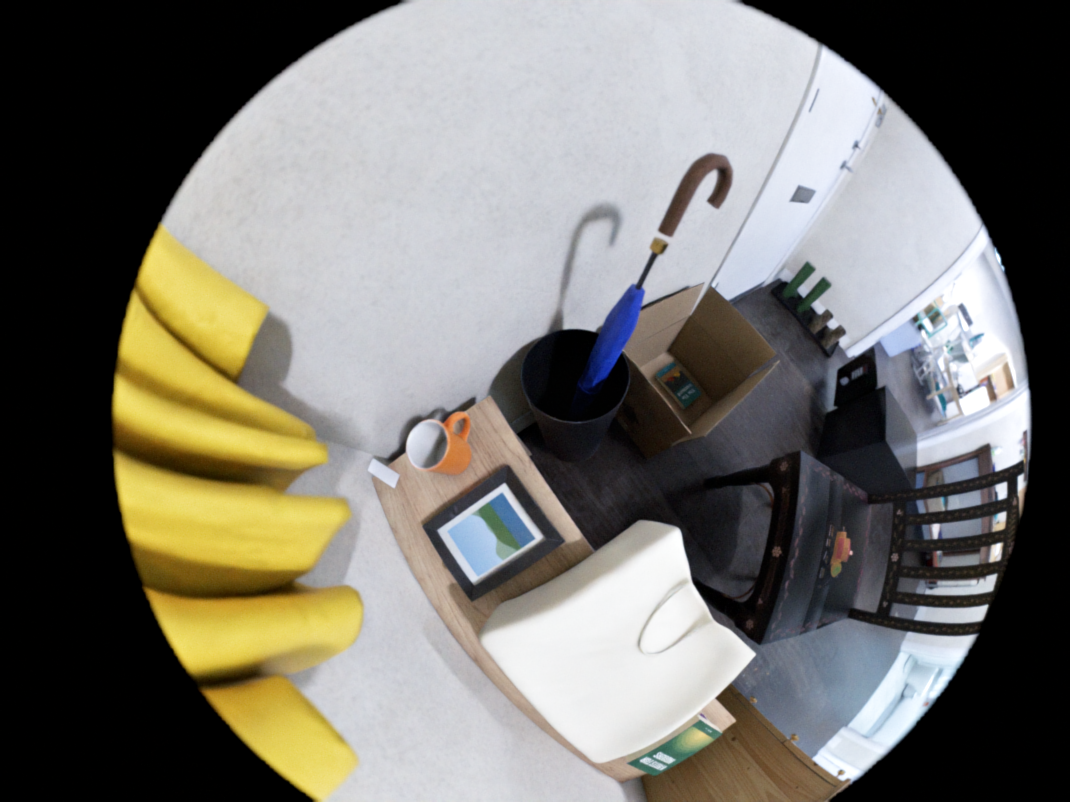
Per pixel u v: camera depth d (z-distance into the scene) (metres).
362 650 0.156
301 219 0.091
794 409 0.934
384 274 0.204
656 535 0.332
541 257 0.327
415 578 0.350
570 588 0.287
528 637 0.250
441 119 0.095
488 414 0.444
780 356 1.028
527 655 0.244
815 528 0.347
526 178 0.199
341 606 0.108
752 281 1.022
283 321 0.146
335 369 0.248
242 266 0.070
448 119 0.098
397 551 0.355
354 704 0.089
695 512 0.808
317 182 0.076
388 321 0.259
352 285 0.185
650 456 0.822
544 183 0.215
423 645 0.247
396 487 0.399
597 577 0.290
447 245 0.226
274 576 0.079
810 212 0.584
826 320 0.950
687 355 0.926
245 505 0.053
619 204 0.295
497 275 0.313
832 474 0.381
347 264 0.163
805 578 0.315
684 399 0.911
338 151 0.067
